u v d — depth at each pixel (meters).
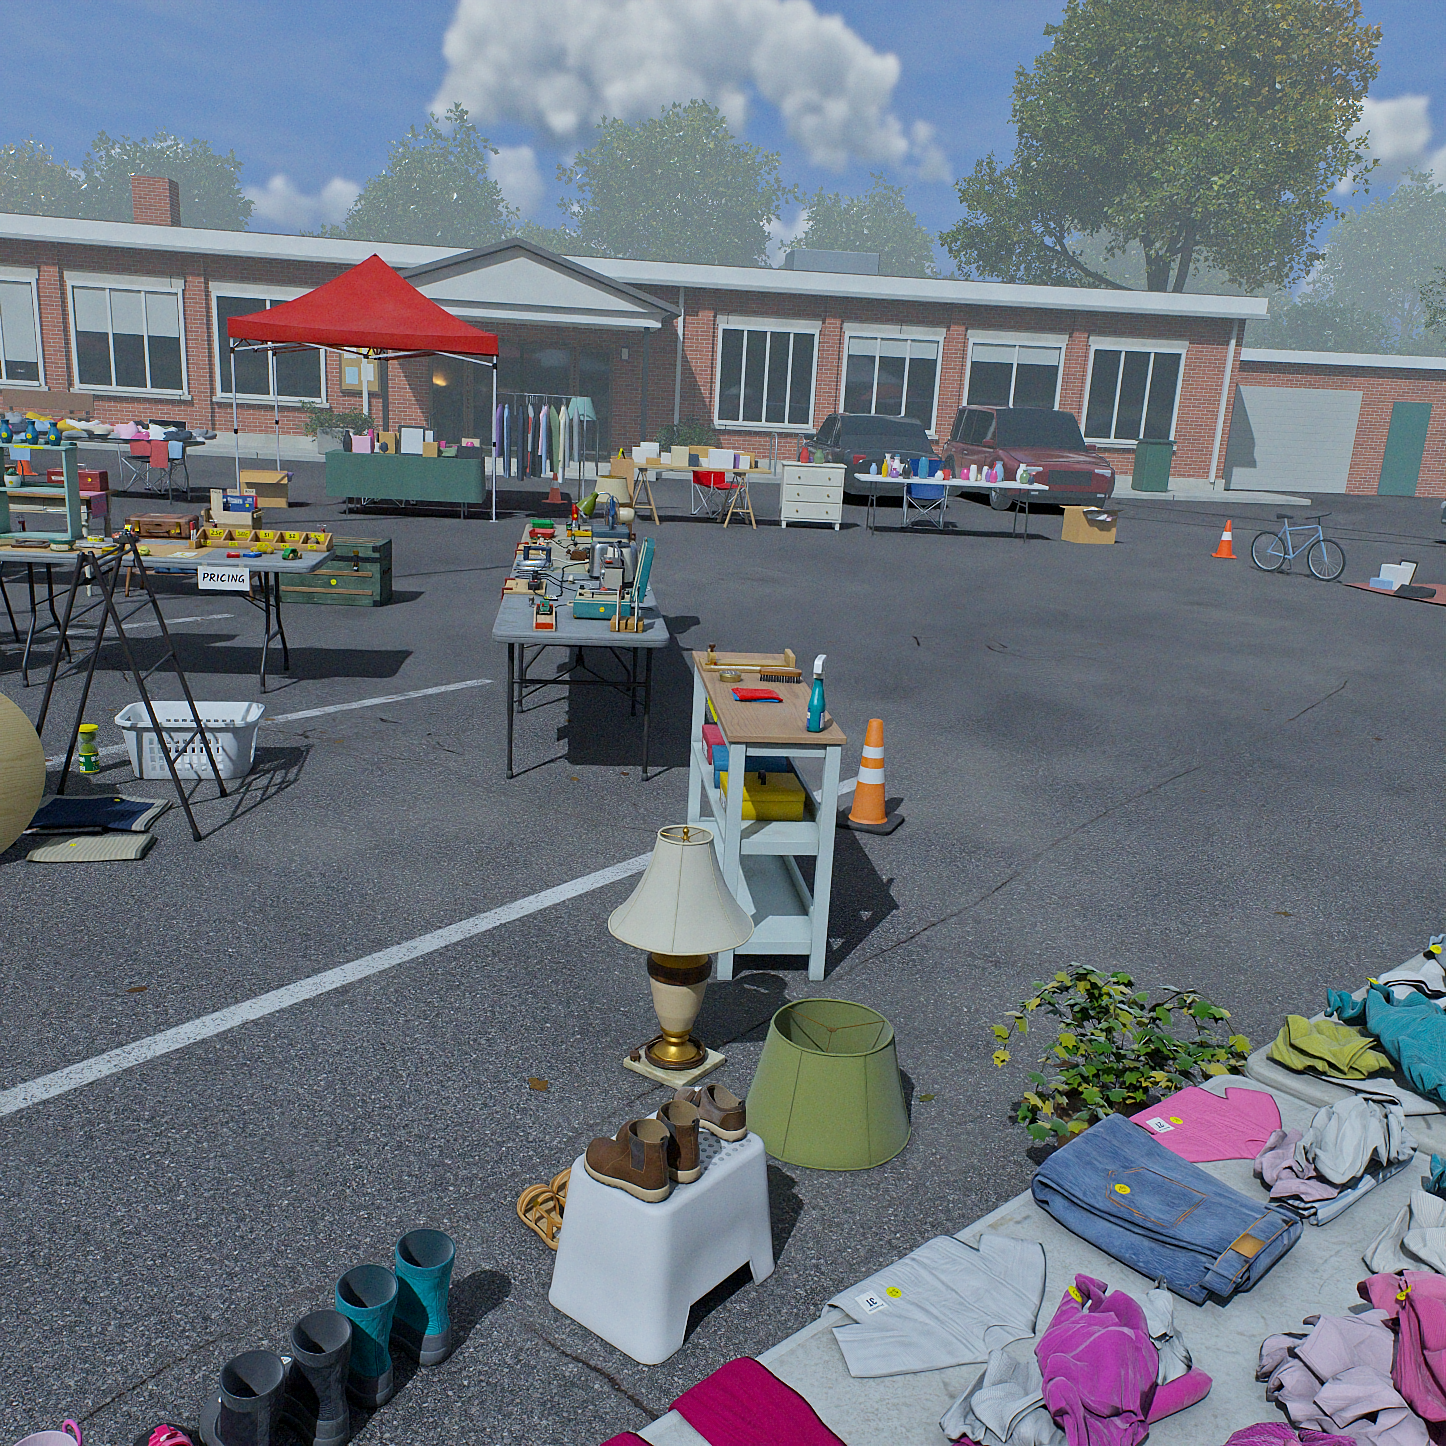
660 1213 2.478
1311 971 4.445
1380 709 8.496
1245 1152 2.202
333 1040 3.640
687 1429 1.563
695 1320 2.634
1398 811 6.311
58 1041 3.570
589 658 8.761
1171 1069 3.733
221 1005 3.806
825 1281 2.768
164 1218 2.865
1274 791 6.530
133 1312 2.587
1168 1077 2.824
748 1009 3.944
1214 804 6.260
